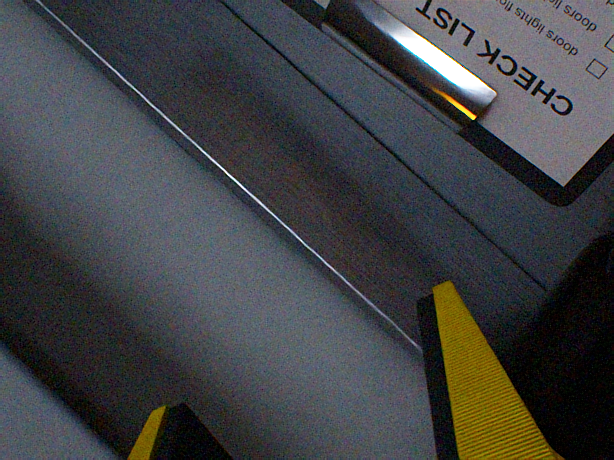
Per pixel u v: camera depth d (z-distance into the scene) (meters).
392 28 0.409
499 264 0.468
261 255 0.435
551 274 0.461
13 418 0.276
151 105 0.441
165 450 0.074
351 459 0.399
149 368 0.387
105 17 0.457
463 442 0.054
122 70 0.444
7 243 0.392
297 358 0.414
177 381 0.388
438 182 0.472
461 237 0.468
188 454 0.076
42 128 0.426
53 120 0.431
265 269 0.432
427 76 0.408
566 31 0.355
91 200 0.417
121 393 0.377
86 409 0.369
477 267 0.462
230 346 0.405
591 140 0.382
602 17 0.340
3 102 0.426
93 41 0.447
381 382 0.424
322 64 0.470
